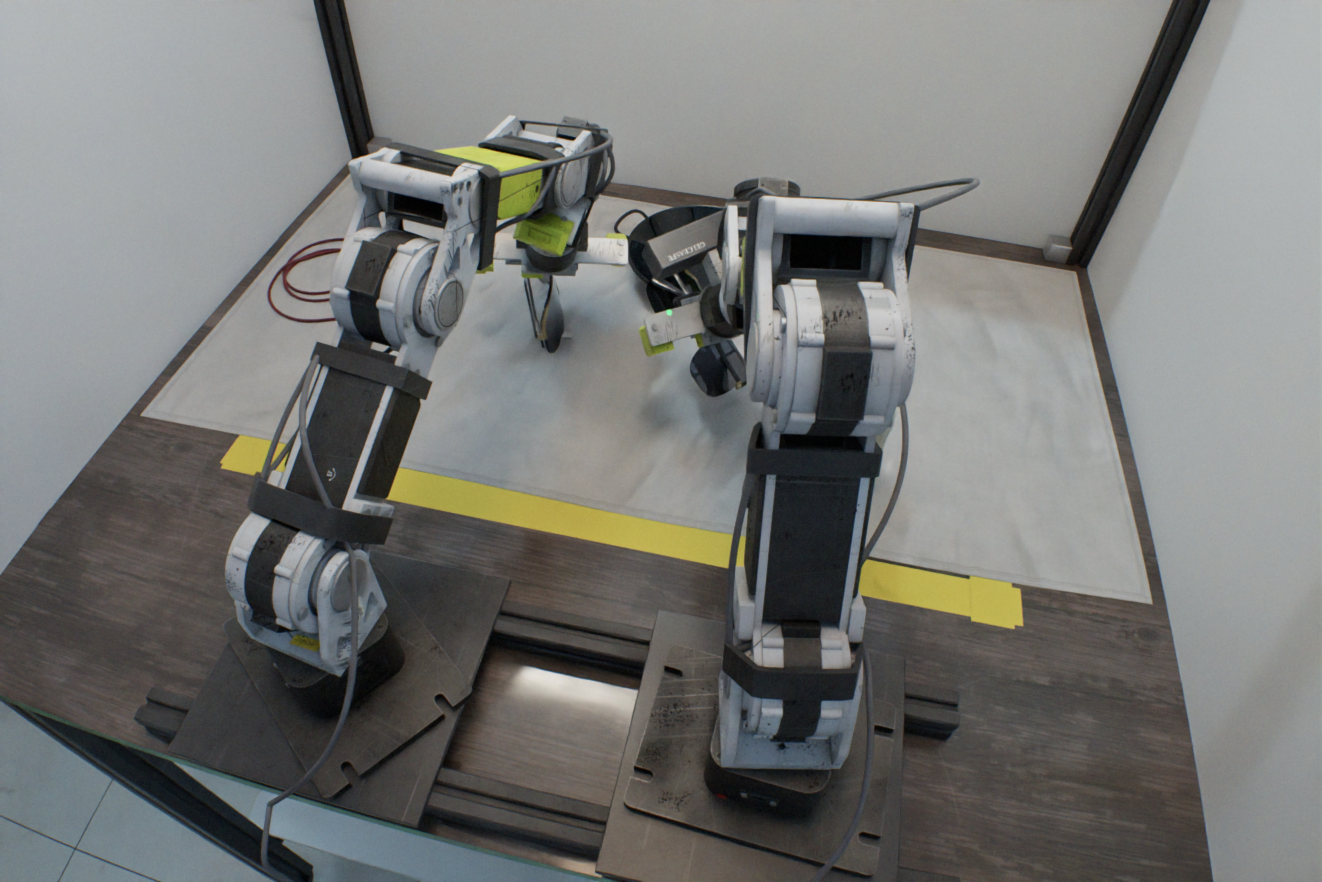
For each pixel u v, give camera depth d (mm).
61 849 1290
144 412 816
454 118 1118
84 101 679
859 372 367
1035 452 830
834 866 517
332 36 1030
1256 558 588
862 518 432
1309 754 480
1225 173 720
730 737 476
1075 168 987
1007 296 1006
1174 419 759
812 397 376
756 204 412
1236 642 592
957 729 629
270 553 479
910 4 886
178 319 871
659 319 721
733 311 648
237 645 602
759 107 1019
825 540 437
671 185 1131
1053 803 590
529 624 649
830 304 378
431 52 1048
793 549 439
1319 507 523
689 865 522
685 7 942
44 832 1306
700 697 593
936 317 971
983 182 1031
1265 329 624
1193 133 796
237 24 861
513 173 535
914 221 411
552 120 1091
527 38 1009
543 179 640
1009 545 749
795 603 452
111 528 719
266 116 952
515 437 815
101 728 592
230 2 841
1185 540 700
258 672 588
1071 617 700
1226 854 541
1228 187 712
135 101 741
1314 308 561
